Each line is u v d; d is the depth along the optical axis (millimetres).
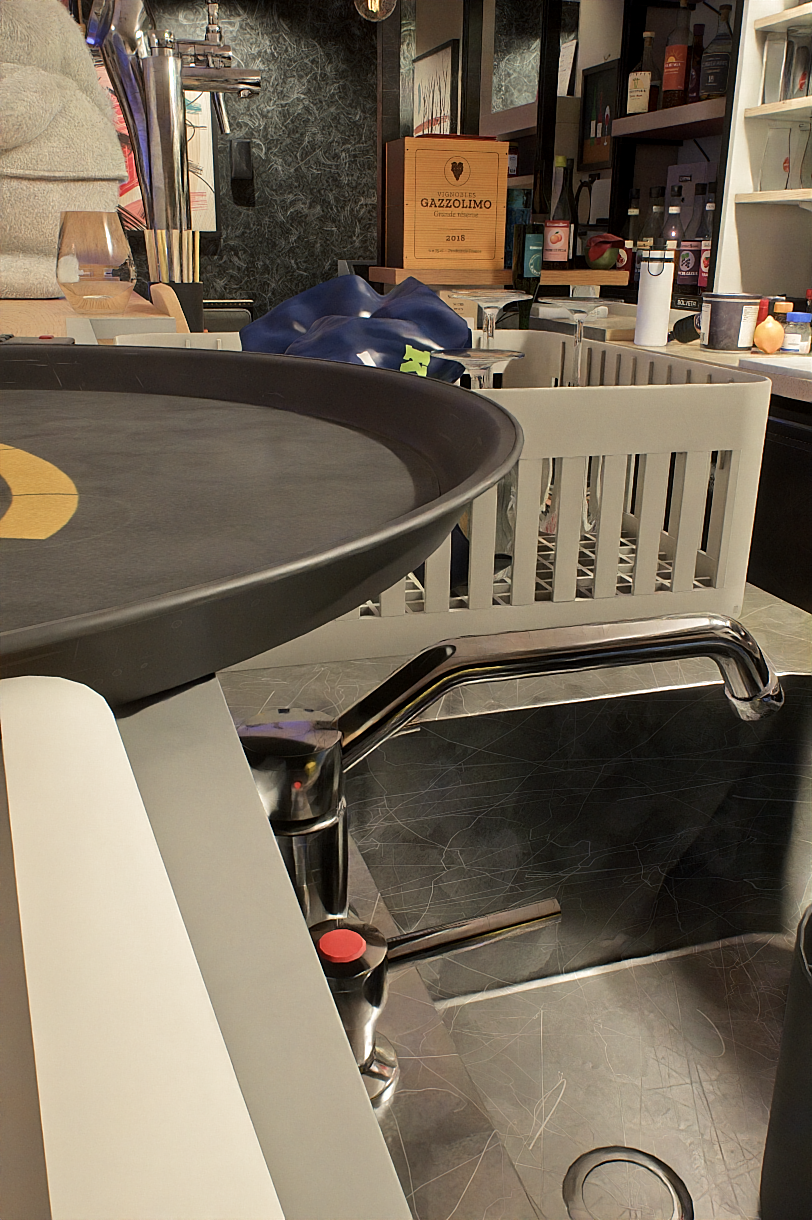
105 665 159
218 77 1429
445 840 626
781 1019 652
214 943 115
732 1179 539
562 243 2898
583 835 658
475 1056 620
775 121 2418
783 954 713
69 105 1292
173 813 141
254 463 340
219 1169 69
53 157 1275
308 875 374
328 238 5392
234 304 5269
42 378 509
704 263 2658
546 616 708
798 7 2179
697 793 677
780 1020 651
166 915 98
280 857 132
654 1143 560
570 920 677
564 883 666
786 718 679
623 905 688
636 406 673
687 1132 568
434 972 655
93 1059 75
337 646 672
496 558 758
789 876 712
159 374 498
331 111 5186
